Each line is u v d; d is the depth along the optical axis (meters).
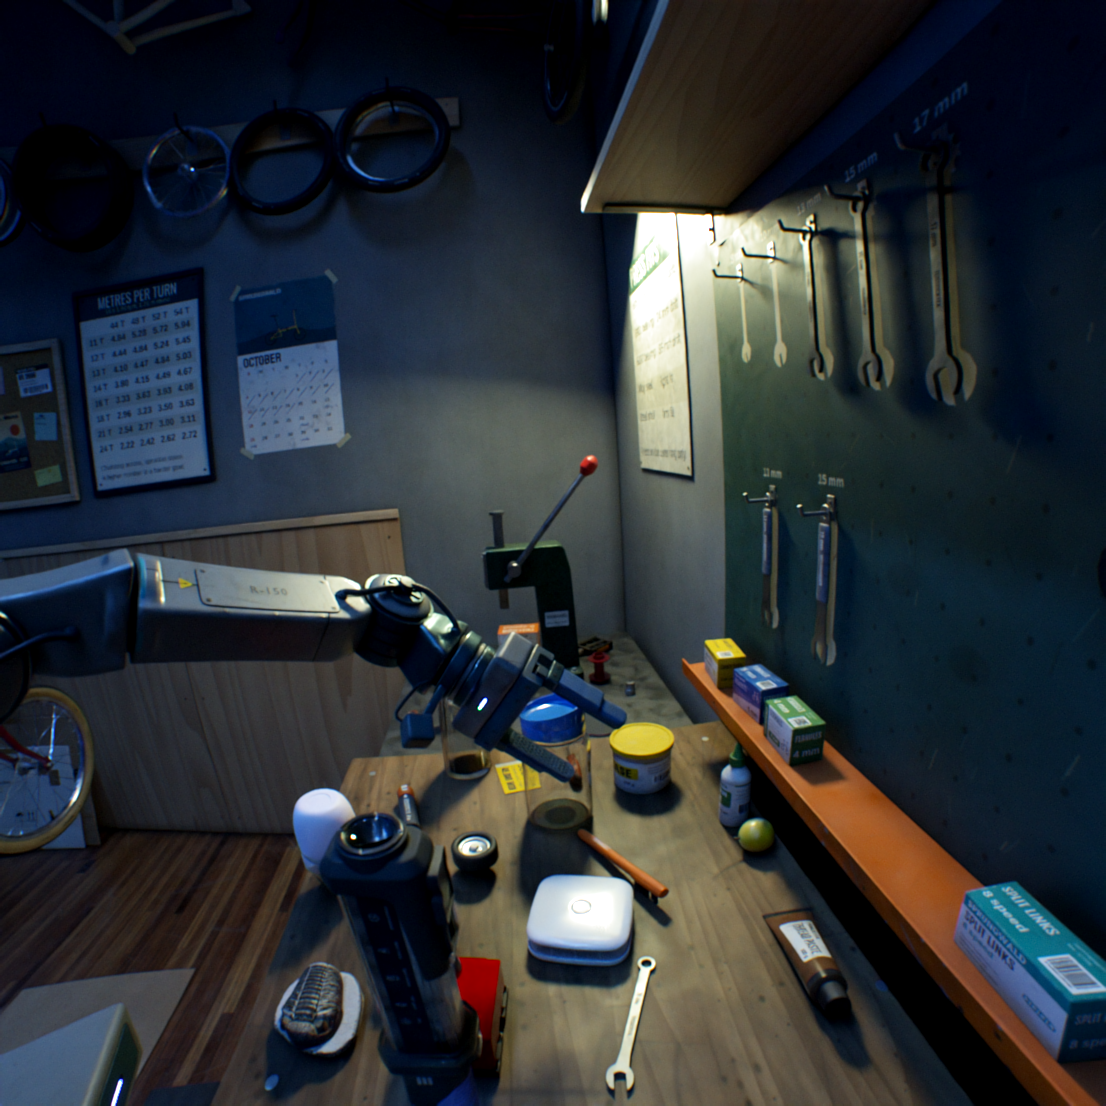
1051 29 0.279
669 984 0.475
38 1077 0.433
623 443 1.772
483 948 0.539
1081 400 0.289
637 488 1.647
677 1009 0.445
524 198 1.684
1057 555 0.317
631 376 1.587
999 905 0.311
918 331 0.433
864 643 0.568
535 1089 0.378
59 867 1.692
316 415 1.745
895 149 0.411
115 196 1.416
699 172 0.689
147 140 1.484
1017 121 0.303
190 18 1.445
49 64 1.427
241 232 1.602
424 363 1.754
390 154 1.609
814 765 0.603
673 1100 0.362
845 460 0.580
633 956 0.517
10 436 1.609
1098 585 0.289
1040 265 0.303
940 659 0.445
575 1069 0.393
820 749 0.609
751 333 0.769
